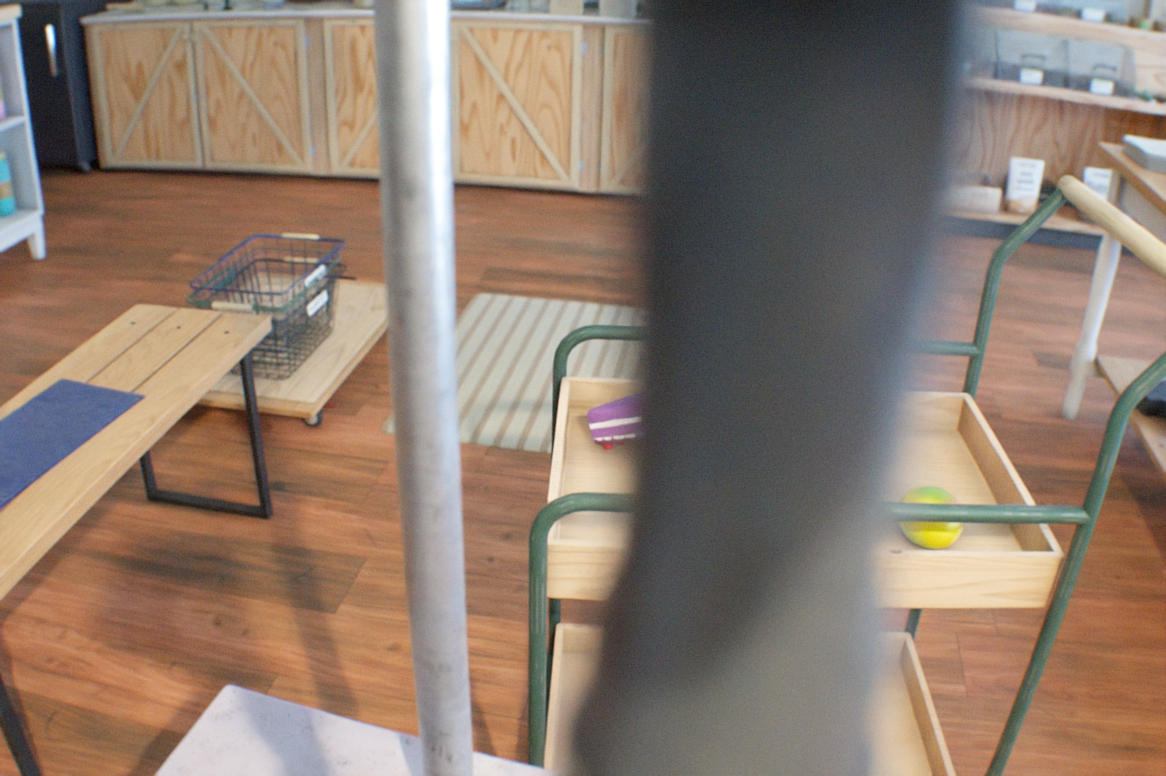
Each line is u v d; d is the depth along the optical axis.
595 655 0.127
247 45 4.341
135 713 1.680
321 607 1.971
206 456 2.460
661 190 0.093
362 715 1.715
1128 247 1.091
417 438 0.618
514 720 1.718
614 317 3.240
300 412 2.465
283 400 2.508
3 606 1.908
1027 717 1.703
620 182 0.098
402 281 0.572
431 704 0.723
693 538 0.106
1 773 1.522
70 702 1.689
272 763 0.840
